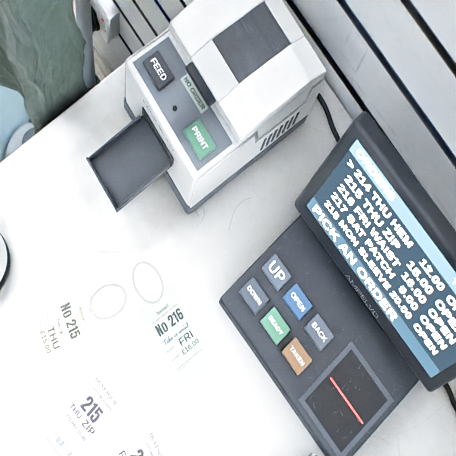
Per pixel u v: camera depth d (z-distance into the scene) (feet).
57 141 3.268
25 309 3.092
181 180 3.080
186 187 3.064
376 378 3.104
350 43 3.198
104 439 3.022
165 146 3.031
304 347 3.113
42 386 3.035
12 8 2.572
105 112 3.327
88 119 3.309
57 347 3.075
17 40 2.893
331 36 3.295
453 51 2.676
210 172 2.939
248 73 3.072
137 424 3.052
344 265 3.031
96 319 3.121
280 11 3.027
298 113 3.186
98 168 3.082
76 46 3.045
